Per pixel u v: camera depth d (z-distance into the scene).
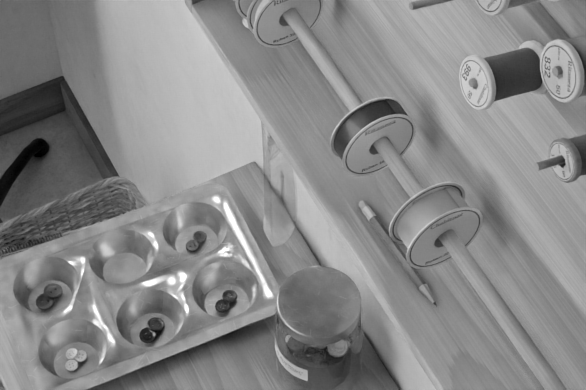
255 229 1.540
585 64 0.715
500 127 0.962
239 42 1.235
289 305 1.342
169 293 1.460
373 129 1.036
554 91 0.733
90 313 1.447
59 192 2.571
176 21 1.693
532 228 0.978
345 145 1.042
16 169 2.526
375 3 1.081
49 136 2.647
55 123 2.665
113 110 2.295
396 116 1.038
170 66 1.811
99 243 1.504
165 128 1.984
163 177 2.132
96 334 1.445
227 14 1.255
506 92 0.823
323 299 1.345
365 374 1.434
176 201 1.528
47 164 2.608
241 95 1.556
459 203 0.997
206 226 1.541
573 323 0.977
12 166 2.527
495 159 0.990
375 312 1.413
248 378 1.433
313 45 1.103
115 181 2.073
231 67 1.220
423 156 1.112
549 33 0.829
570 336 0.990
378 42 1.106
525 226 0.988
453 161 1.061
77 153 2.623
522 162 0.952
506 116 0.947
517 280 1.037
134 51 1.974
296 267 1.511
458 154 1.047
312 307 1.340
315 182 1.146
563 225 0.932
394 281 1.089
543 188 0.938
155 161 2.141
